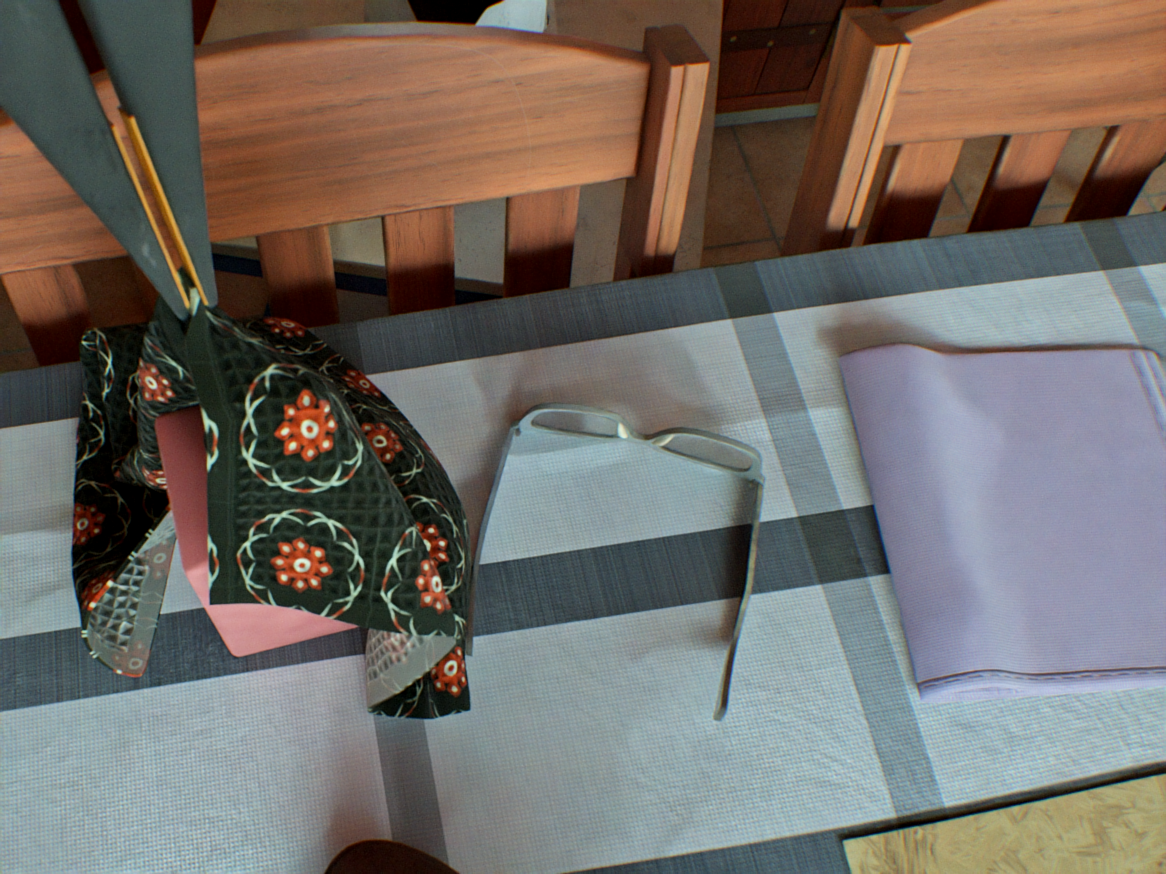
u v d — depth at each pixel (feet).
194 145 1.083
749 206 5.194
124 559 1.695
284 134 1.822
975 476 1.783
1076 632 1.680
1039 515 1.764
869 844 1.577
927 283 1.964
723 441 1.693
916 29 1.816
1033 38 1.842
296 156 1.858
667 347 1.932
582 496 1.822
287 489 1.285
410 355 1.947
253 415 1.215
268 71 1.730
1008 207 2.168
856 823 1.594
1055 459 1.802
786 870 1.572
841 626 1.714
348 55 1.728
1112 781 1.597
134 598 1.773
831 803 1.607
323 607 1.366
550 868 1.587
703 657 1.703
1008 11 1.795
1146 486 1.776
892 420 1.789
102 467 1.852
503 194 1.981
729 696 1.677
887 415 1.796
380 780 1.647
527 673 1.704
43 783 1.668
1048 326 1.920
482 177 1.945
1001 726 1.640
